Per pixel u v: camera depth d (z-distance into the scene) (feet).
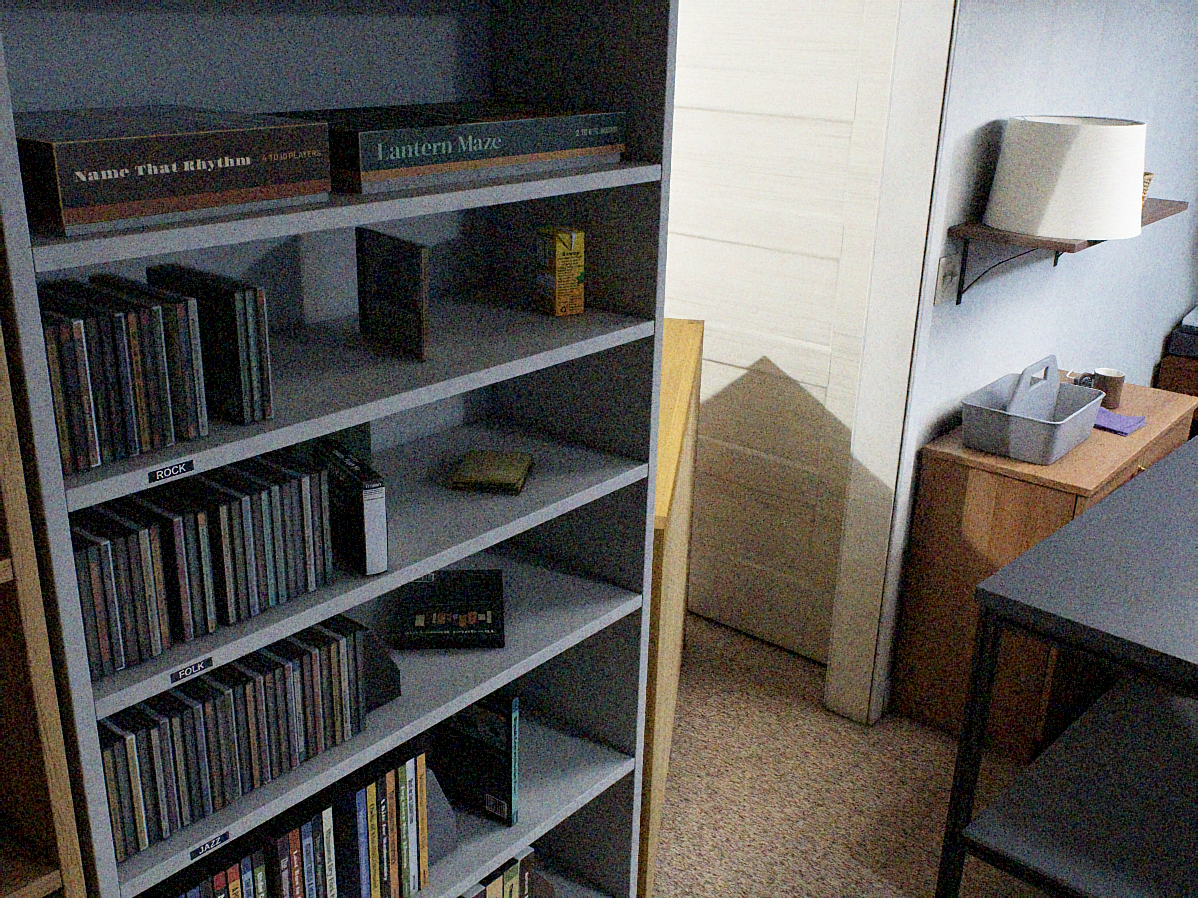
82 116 3.491
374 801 4.374
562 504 4.680
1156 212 10.312
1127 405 11.088
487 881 5.049
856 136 9.910
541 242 4.867
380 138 3.718
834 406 10.695
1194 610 7.289
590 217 4.941
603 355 5.086
